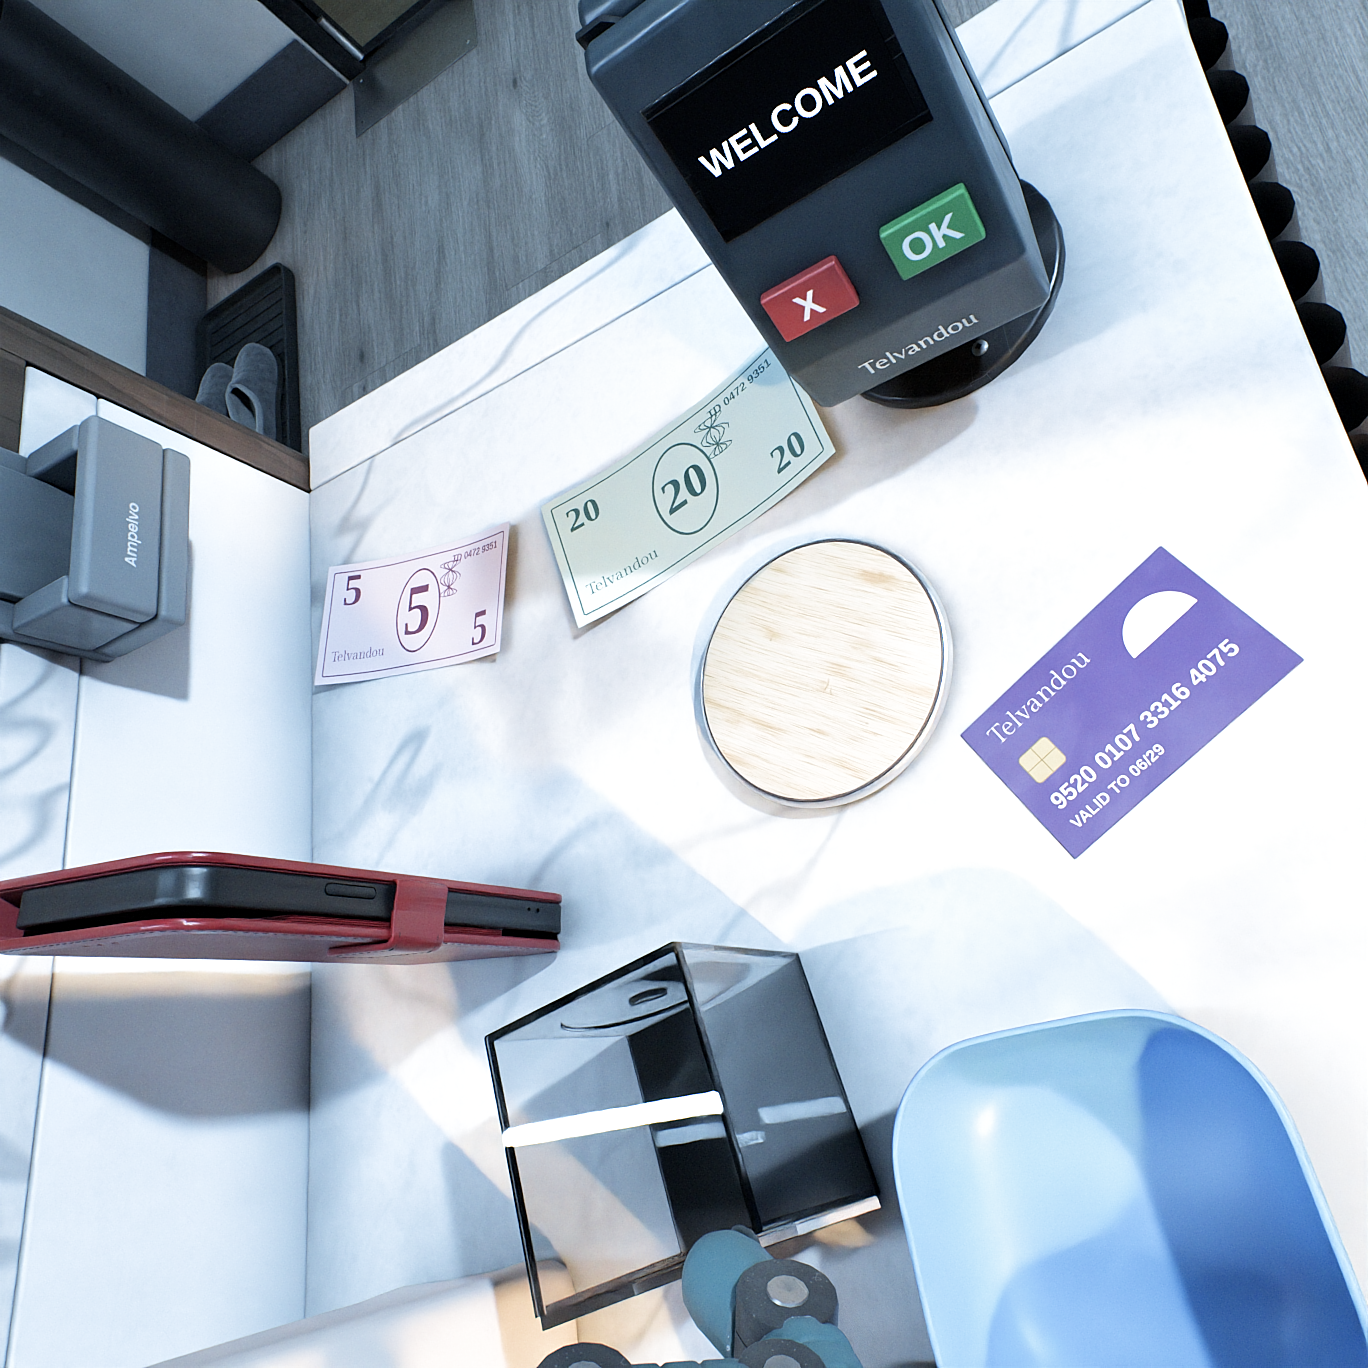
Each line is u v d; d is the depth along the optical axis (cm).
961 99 30.1
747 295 34.4
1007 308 35.1
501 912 40.2
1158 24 40.0
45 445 45.8
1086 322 38.5
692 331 48.2
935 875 36.3
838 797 38.0
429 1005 46.5
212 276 225.1
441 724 50.4
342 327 197.4
